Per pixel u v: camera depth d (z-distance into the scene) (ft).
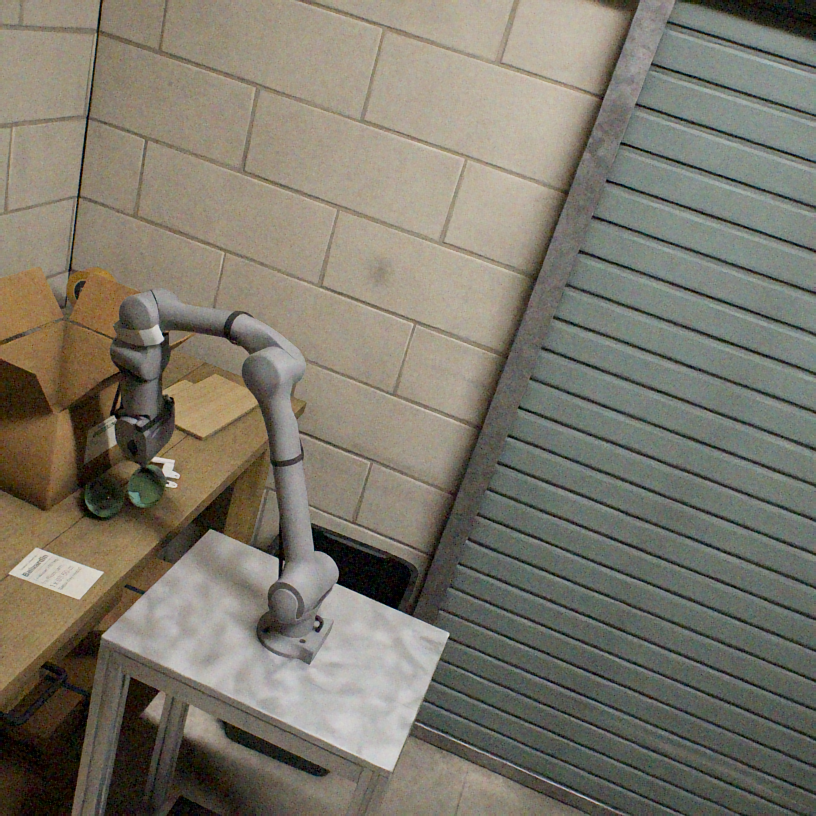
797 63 5.180
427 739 7.819
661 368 6.042
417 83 5.987
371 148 6.238
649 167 5.591
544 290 6.013
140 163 6.784
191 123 6.547
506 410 6.416
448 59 5.875
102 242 7.132
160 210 6.882
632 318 5.972
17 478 4.903
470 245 6.297
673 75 5.385
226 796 6.800
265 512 7.669
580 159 5.875
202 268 6.966
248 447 6.132
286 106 6.296
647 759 7.271
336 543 7.348
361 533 7.472
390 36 5.924
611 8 5.495
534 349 6.187
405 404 6.907
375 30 5.937
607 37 5.561
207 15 6.215
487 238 6.245
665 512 6.423
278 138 6.399
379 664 4.528
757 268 5.633
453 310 6.513
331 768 4.056
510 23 5.696
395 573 7.299
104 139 6.789
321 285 6.735
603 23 5.538
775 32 5.131
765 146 5.384
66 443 4.843
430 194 6.243
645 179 5.624
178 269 7.029
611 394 6.209
